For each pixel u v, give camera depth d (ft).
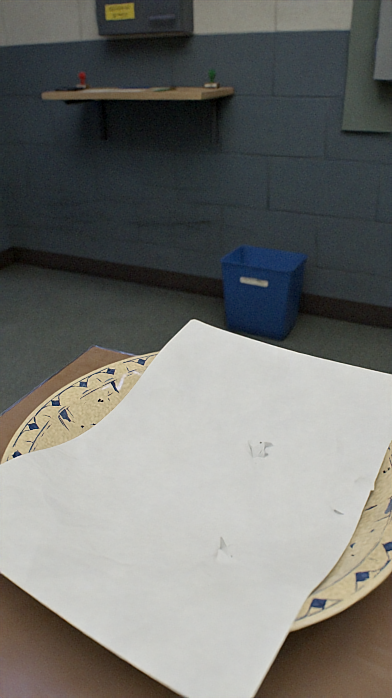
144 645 0.789
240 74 6.648
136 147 7.792
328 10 5.883
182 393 1.518
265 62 6.448
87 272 9.311
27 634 1.007
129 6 6.488
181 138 7.406
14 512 1.049
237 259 7.334
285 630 0.809
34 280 9.208
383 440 1.231
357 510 1.121
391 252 6.821
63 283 9.049
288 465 1.261
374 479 1.165
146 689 0.913
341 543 1.063
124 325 7.595
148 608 0.867
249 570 0.975
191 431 1.429
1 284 9.091
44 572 0.919
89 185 8.468
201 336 1.643
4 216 9.534
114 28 6.706
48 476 1.195
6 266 9.817
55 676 0.935
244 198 7.396
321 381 1.451
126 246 8.691
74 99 7.097
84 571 0.945
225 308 7.253
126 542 1.077
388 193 6.510
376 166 6.428
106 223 8.660
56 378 1.821
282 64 6.372
